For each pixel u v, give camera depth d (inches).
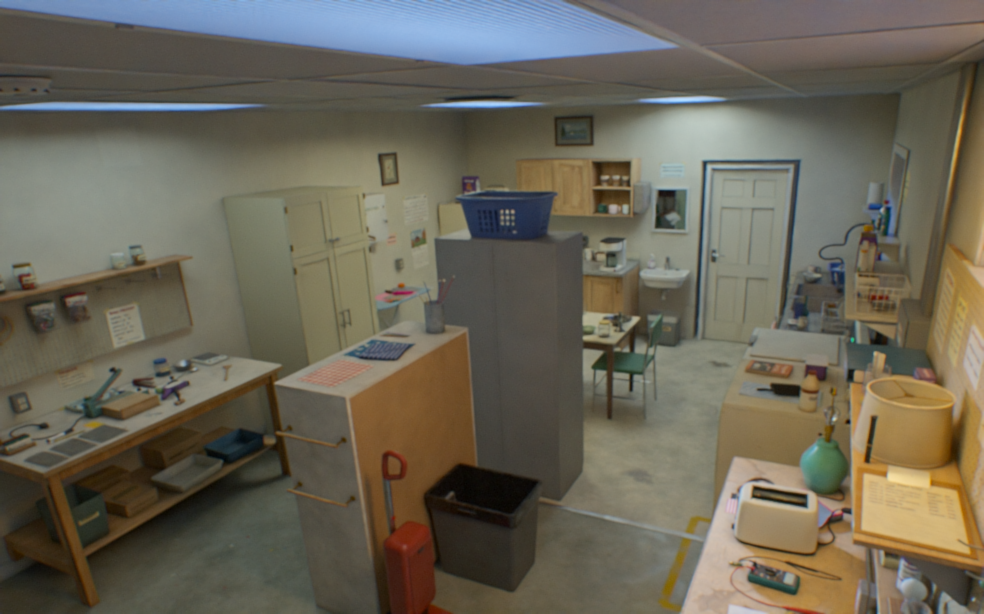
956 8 42.23
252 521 155.96
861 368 87.67
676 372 238.22
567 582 131.36
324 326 186.79
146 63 55.81
